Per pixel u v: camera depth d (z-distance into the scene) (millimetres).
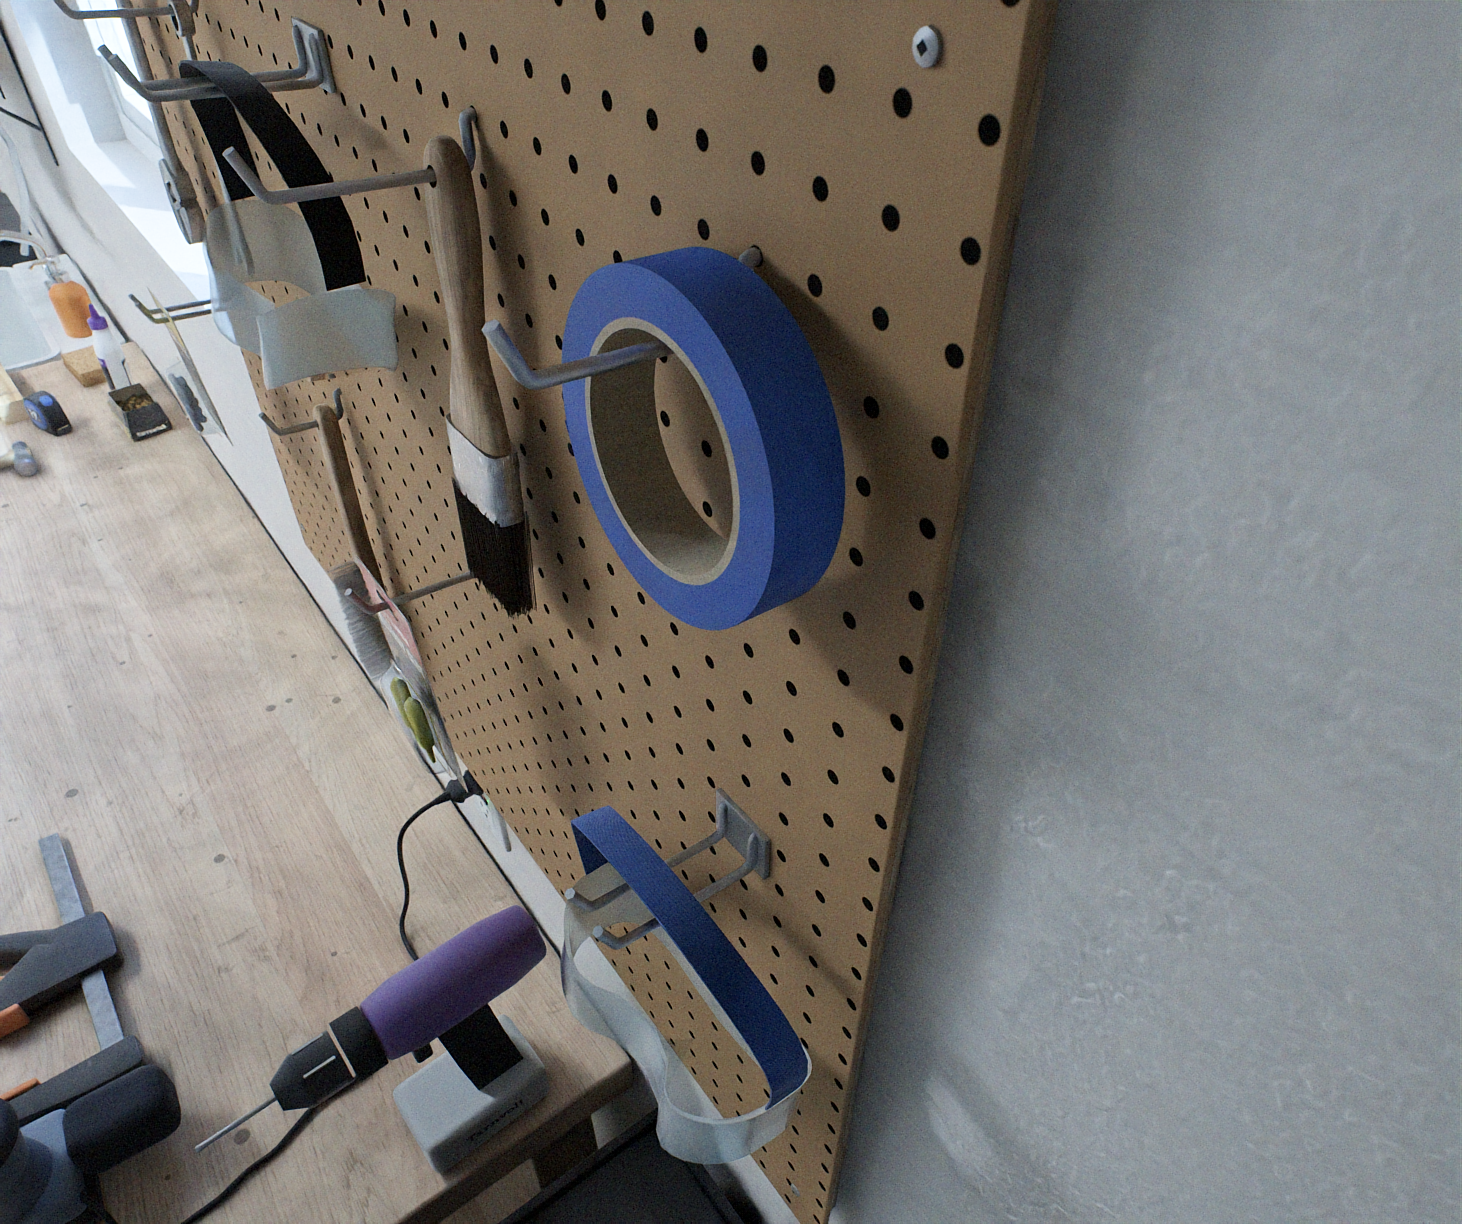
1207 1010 298
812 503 276
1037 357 255
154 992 995
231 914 1061
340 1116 905
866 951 410
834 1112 512
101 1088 858
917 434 266
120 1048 925
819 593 334
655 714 495
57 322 2217
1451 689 204
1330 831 240
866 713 340
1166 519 243
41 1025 970
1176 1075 321
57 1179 830
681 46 282
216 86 488
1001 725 324
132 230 1492
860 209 251
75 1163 827
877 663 323
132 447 1755
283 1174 869
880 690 328
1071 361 247
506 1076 882
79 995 993
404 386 618
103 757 1224
